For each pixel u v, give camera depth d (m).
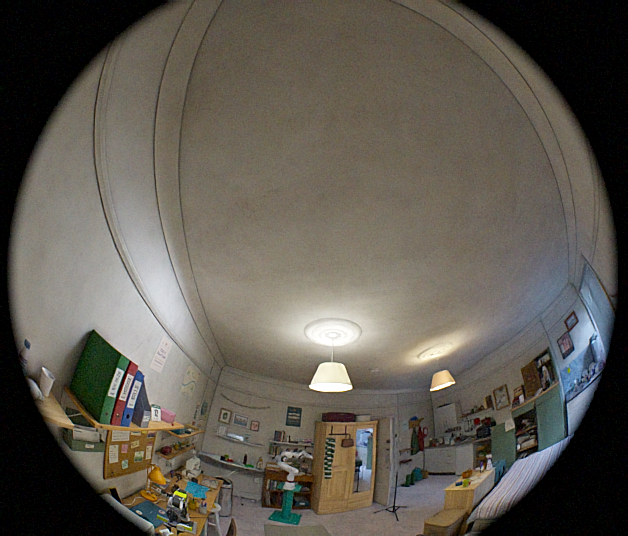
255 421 2.449
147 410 0.476
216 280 1.220
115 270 0.479
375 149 0.583
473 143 0.434
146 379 0.728
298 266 1.056
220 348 2.305
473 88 0.234
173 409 1.060
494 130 0.332
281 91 0.441
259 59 0.322
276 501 1.185
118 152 0.281
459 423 2.250
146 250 0.700
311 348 1.851
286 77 0.395
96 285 0.358
